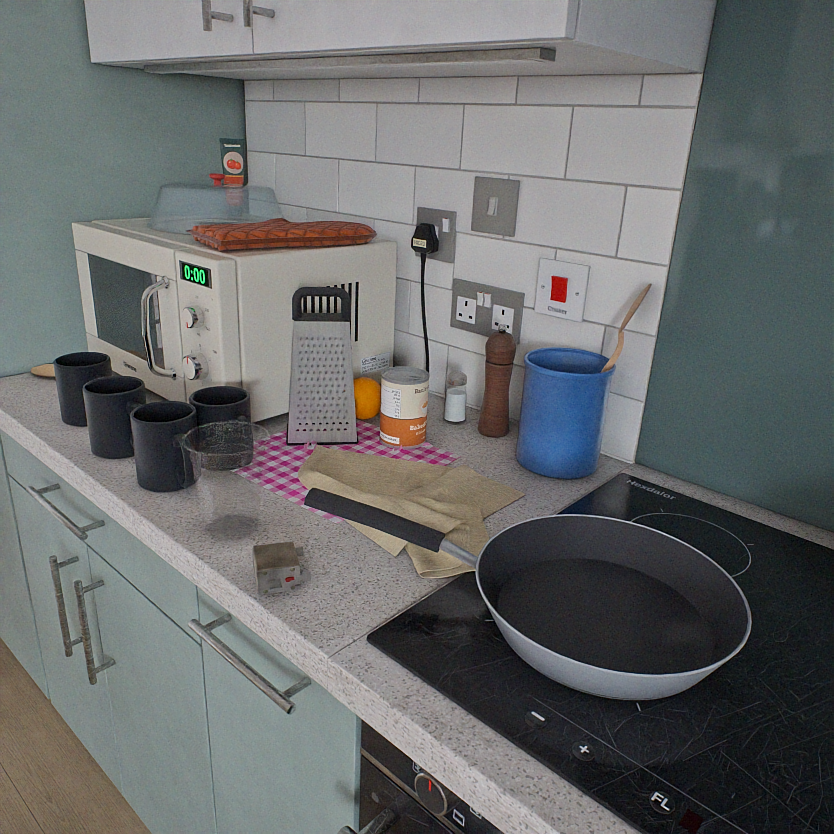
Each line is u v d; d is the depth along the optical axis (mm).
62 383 1070
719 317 931
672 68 844
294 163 1425
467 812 624
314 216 1423
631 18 717
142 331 1077
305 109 1365
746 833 491
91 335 1324
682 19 796
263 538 824
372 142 1268
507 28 682
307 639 664
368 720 621
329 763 765
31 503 1280
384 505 877
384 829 693
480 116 1101
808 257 843
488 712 584
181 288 1057
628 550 788
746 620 641
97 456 1001
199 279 1014
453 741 561
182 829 1153
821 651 677
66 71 1229
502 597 722
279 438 1089
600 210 1004
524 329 1143
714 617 692
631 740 564
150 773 1194
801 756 557
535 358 1041
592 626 685
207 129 1452
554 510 921
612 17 691
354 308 1196
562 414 968
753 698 614
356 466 1008
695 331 957
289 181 1449
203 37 1008
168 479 907
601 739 563
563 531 798
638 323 1007
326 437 1071
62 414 1097
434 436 1127
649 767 540
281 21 892
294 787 837
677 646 664
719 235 905
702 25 835
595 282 1037
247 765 914
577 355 1055
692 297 948
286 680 786
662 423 1023
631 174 961
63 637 1196
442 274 1232
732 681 632
